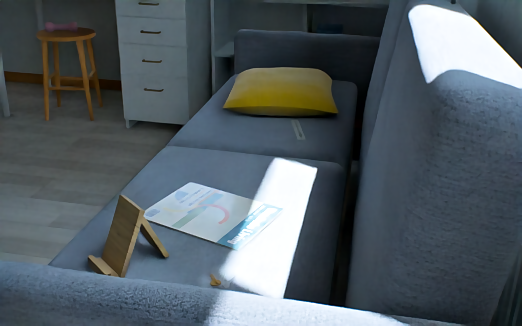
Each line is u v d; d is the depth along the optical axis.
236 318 0.696
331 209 1.345
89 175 2.516
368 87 2.436
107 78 3.749
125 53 2.906
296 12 3.330
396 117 0.949
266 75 1.978
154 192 1.375
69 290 0.735
